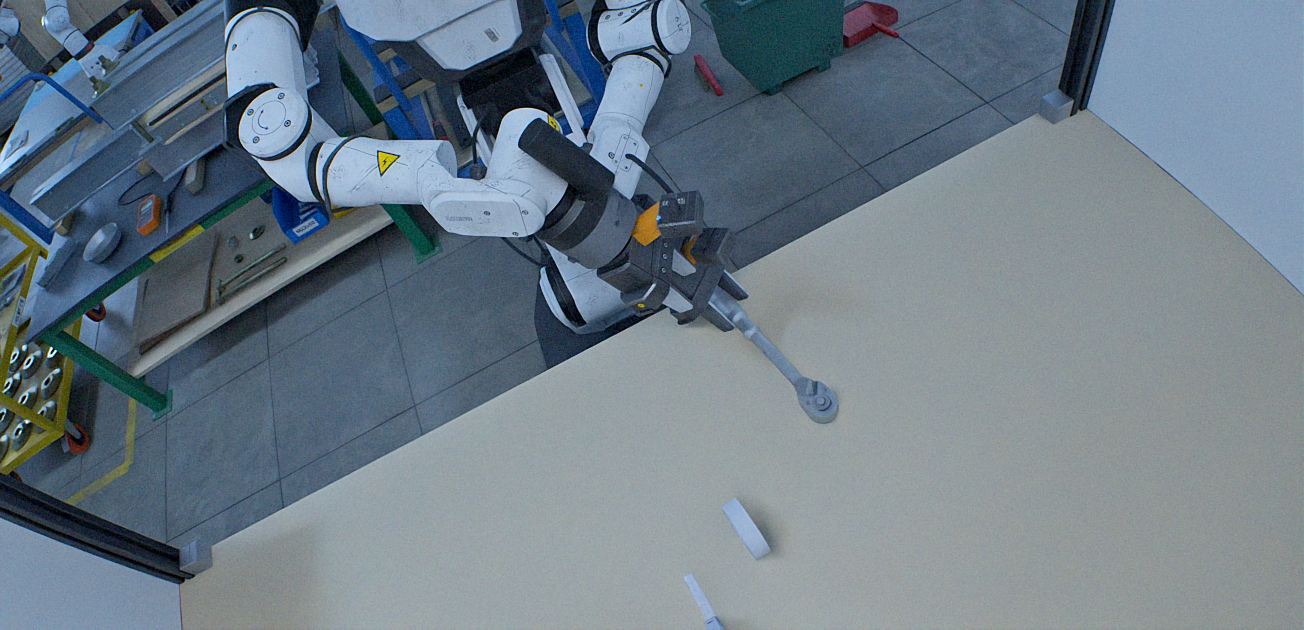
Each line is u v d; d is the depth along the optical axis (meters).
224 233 2.359
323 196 0.639
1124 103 0.886
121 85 1.575
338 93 1.853
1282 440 0.629
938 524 0.709
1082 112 0.967
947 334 0.831
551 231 0.659
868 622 0.673
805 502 0.765
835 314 0.890
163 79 1.627
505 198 0.594
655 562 0.771
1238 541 0.593
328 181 0.627
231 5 0.679
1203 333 0.729
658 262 0.730
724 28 2.114
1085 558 0.641
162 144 1.744
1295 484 0.599
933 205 0.944
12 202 2.605
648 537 0.790
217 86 1.655
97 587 0.755
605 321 1.466
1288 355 0.676
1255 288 0.735
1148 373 0.726
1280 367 0.673
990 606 0.646
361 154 0.625
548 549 0.812
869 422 0.797
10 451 2.067
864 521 0.734
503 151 0.622
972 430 0.756
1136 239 0.825
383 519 0.892
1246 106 0.679
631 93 0.848
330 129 0.675
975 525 0.697
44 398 2.158
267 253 2.168
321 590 0.853
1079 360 0.762
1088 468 0.691
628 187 0.790
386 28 0.764
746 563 0.744
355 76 2.288
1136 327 0.761
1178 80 0.767
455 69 0.882
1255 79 0.647
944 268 0.884
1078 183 0.899
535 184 0.611
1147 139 0.875
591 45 0.896
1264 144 0.677
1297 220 0.673
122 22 3.152
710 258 0.792
